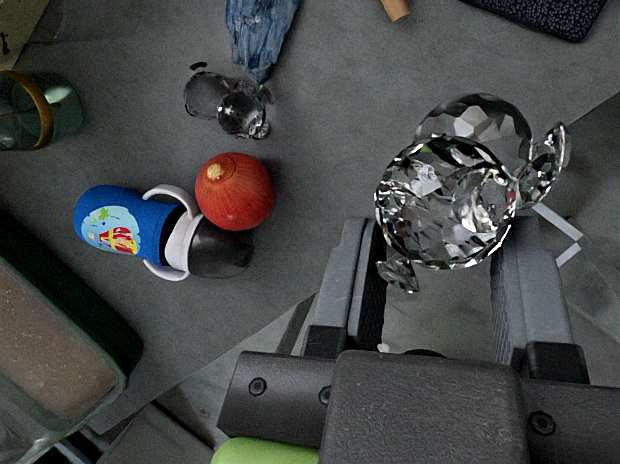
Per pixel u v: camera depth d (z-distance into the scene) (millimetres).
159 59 389
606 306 1214
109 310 532
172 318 521
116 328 524
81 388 551
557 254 1067
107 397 524
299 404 96
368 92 355
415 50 334
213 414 1842
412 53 335
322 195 404
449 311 510
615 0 291
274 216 426
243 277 468
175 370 559
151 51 387
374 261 138
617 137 1035
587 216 1127
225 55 372
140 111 415
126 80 405
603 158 1061
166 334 535
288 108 378
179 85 394
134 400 607
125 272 509
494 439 63
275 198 418
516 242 119
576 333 481
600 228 1131
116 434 2087
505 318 110
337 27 341
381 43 338
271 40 337
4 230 495
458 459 62
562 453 78
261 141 397
